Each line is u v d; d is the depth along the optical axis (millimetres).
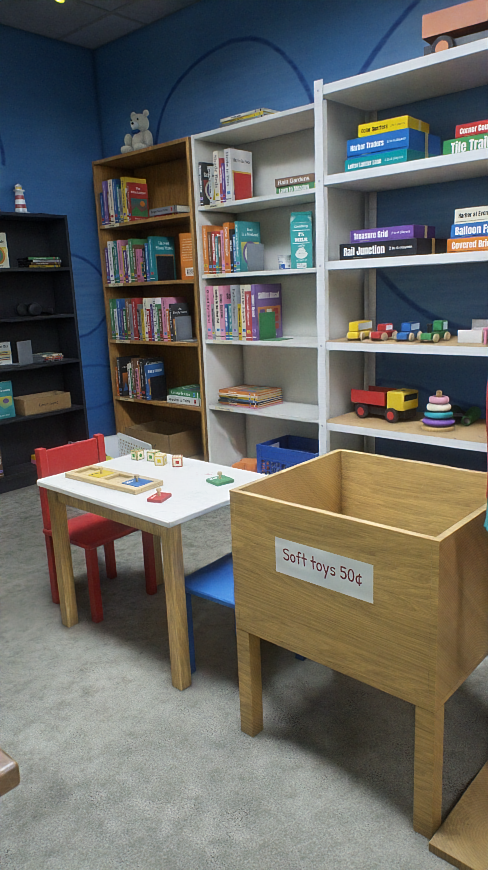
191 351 3788
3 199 3556
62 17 3388
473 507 1525
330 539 1284
